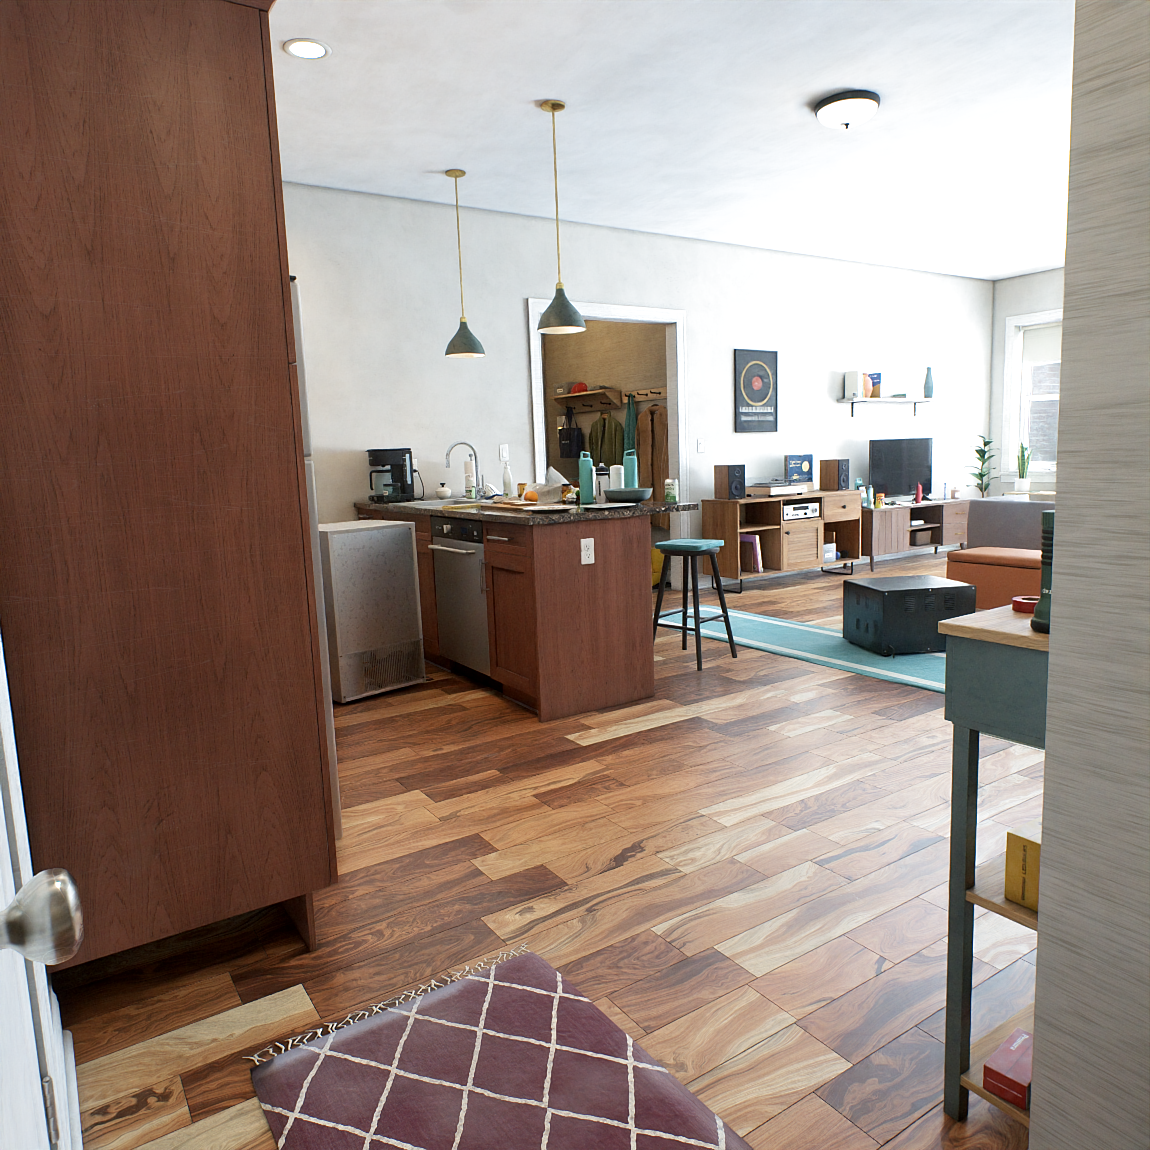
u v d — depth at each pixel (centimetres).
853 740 336.6
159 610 179.4
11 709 167.3
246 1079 163.1
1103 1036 113.5
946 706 140.1
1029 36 356.5
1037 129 464.9
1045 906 118.3
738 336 714.5
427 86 382.8
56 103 161.2
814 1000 180.1
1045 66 386.0
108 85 165.6
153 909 184.4
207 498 182.6
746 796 286.5
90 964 203.1
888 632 461.0
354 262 531.5
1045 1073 120.9
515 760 328.4
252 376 185.2
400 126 427.6
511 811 281.5
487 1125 149.3
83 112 163.7
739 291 710.3
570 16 326.2
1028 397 907.5
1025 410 911.6
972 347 898.5
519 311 598.5
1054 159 516.5
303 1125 150.9
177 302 175.8
